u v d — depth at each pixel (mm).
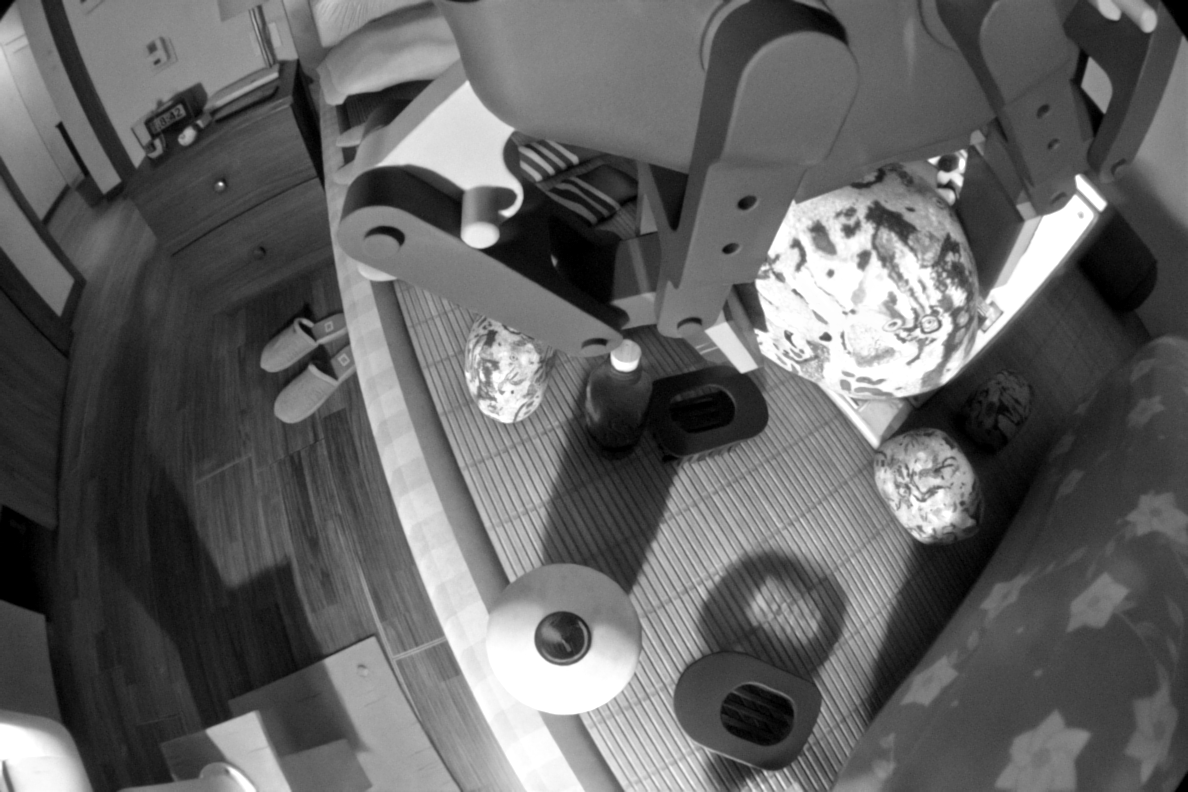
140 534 710
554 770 213
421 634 686
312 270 1097
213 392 909
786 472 307
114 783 364
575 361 349
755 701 228
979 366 364
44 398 754
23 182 1281
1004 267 74
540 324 79
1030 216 56
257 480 805
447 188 55
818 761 206
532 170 468
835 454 314
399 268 58
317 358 960
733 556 278
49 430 749
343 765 501
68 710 414
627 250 87
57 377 853
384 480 822
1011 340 388
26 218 703
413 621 696
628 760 214
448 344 356
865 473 307
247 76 785
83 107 466
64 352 942
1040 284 184
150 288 1120
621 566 275
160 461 807
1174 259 351
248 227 833
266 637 650
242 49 710
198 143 594
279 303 1051
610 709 231
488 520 287
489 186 56
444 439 314
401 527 779
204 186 682
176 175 615
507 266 62
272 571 715
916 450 255
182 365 950
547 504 294
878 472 289
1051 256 167
